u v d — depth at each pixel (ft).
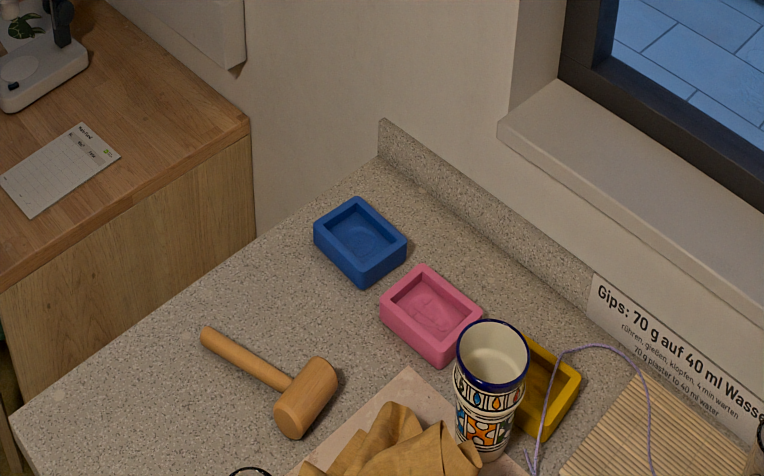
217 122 5.260
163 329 3.519
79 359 4.958
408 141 4.174
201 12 4.985
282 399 3.124
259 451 3.132
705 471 3.094
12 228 4.531
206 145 5.118
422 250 3.910
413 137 4.219
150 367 3.376
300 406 3.111
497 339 3.083
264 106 5.152
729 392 3.190
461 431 3.074
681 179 3.421
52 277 4.572
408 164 4.223
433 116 4.055
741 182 3.335
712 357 3.281
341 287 3.730
